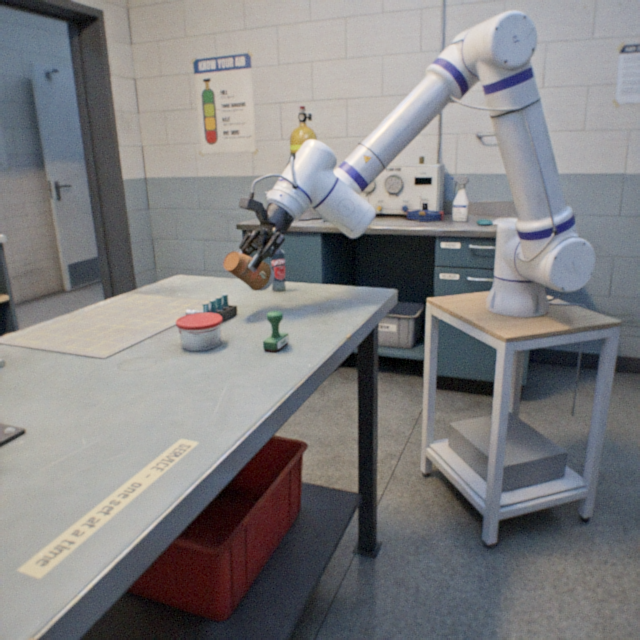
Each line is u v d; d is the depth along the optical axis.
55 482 0.653
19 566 0.515
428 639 1.415
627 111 2.712
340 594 1.573
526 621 1.458
